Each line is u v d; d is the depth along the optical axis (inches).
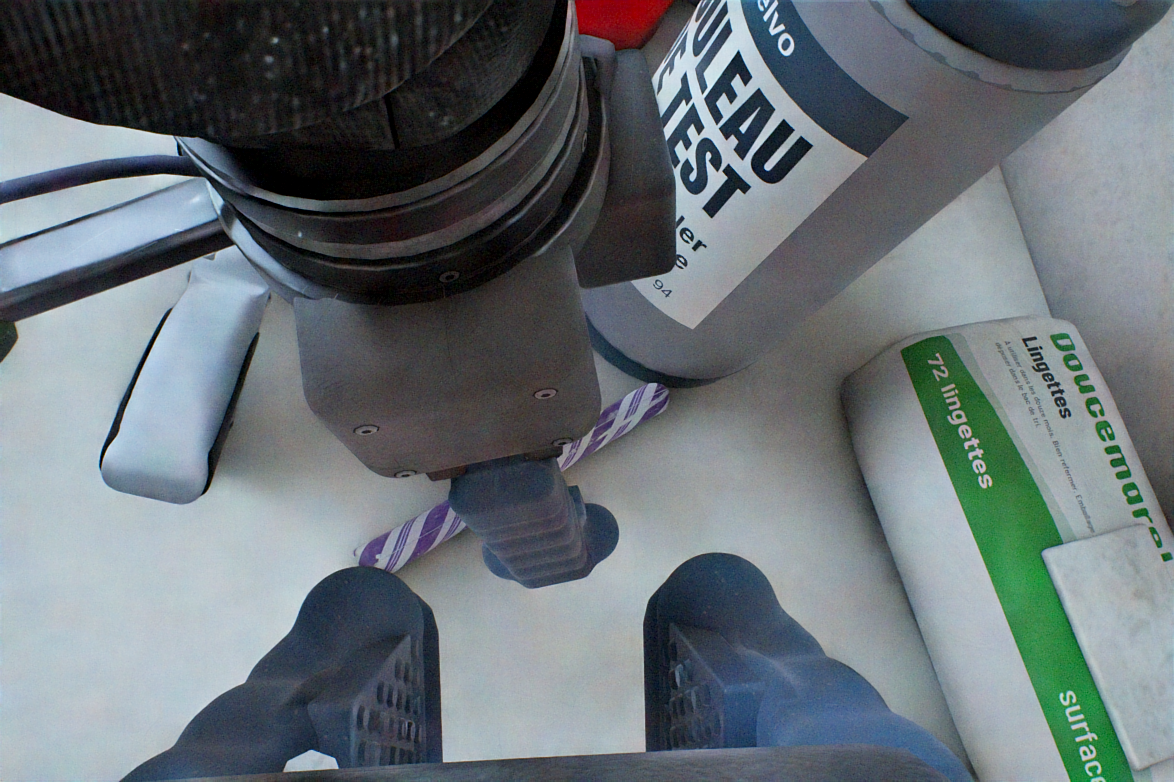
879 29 9.84
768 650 6.00
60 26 3.97
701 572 6.26
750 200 12.20
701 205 12.75
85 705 12.60
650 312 14.82
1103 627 15.01
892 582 16.97
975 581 15.17
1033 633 14.88
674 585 6.30
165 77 4.16
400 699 5.88
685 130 12.44
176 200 7.41
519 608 14.73
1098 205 19.27
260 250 7.15
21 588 12.79
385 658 5.75
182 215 7.36
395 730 5.76
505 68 5.58
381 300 6.97
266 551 13.85
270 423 14.43
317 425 14.64
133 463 9.91
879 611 16.70
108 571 13.15
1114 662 14.86
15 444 13.30
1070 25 9.47
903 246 19.55
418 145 5.71
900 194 11.56
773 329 14.79
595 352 16.55
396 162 5.89
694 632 6.05
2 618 12.62
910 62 9.91
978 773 15.71
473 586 14.62
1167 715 14.85
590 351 7.19
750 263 13.07
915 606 16.27
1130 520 16.04
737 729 5.26
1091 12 9.62
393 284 6.85
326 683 5.40
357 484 14.55
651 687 6.48
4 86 4.24
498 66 5.51
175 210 7.38
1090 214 19.44
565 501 9.78
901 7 9.67
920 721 16.28
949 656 15.68
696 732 5.65
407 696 6.06
